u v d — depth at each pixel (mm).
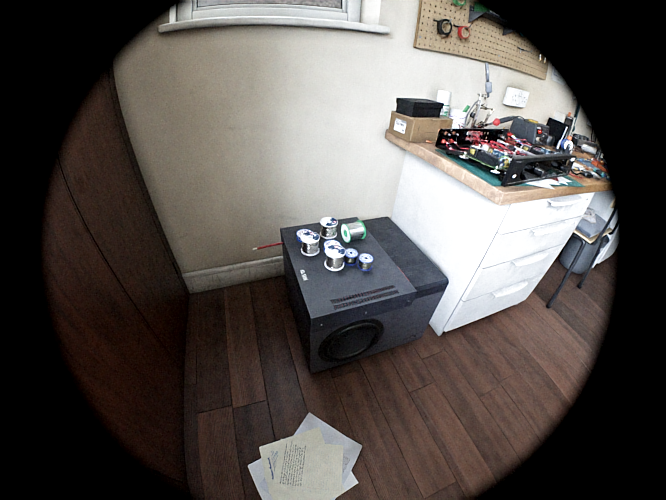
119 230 645
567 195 742
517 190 638
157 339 761
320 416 848
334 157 1082
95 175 547
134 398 538
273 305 1224
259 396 891
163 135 813
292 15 832
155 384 670
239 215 1102
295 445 769
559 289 1187
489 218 771
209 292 1268
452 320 1020
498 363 1015
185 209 1002
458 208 889
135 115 743
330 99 929
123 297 607
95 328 460
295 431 806
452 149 801
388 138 1069
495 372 983
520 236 794
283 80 838
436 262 1056
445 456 746
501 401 886
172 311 955
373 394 916
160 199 942
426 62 945
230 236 1151
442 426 825
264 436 787
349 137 1049
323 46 807
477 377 968
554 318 1204
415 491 667
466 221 864
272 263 1316
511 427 804
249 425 811
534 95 1202
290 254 912
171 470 580
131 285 664
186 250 1117
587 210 1117
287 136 964
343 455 753
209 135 868
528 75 1112
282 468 713
